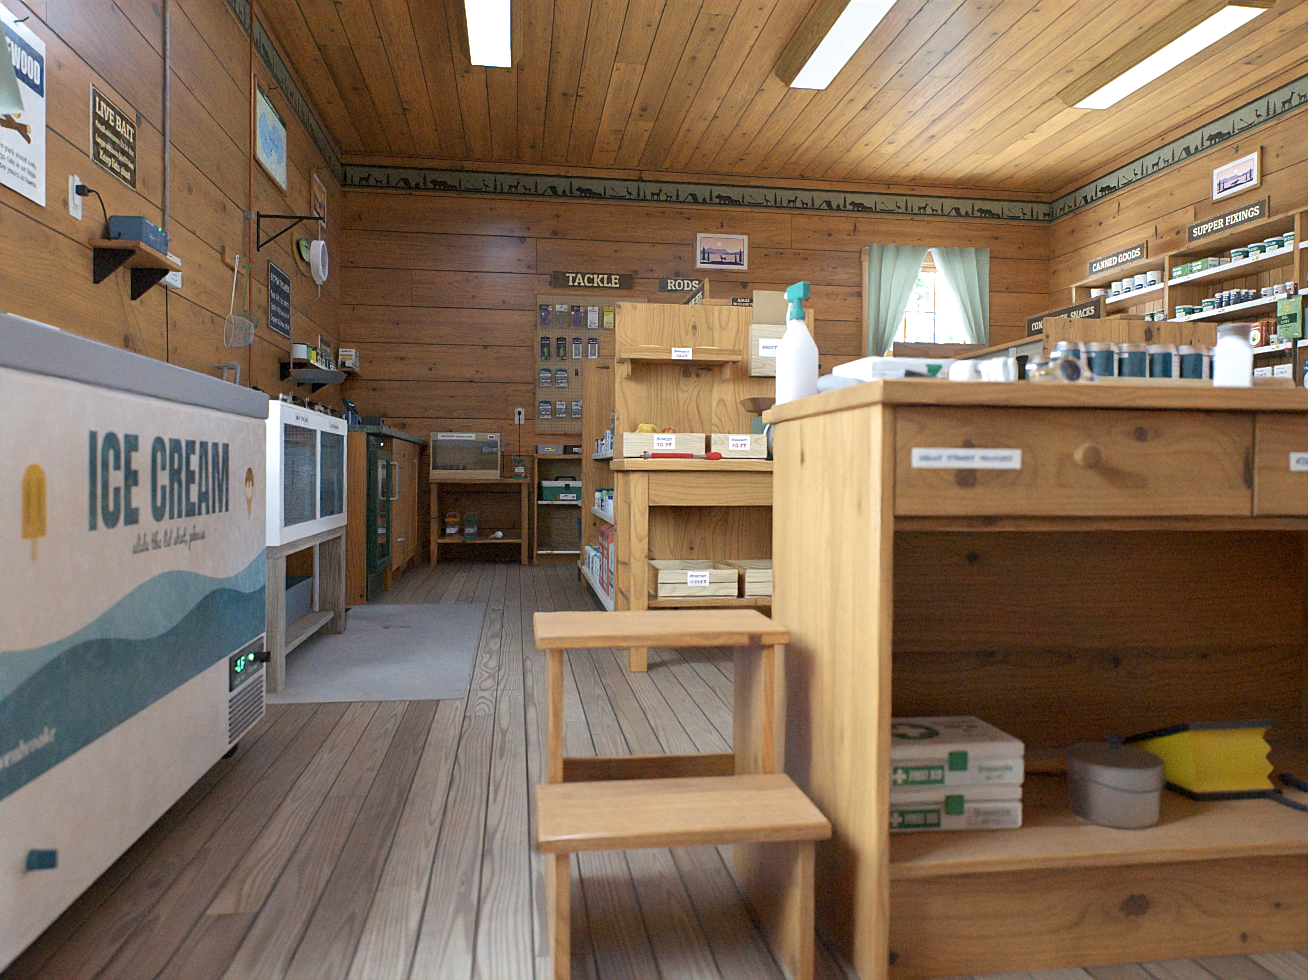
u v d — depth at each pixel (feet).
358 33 16.334
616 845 3.794
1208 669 5.764
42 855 3.735
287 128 16.865
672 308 11.773
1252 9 14.555
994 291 24.846
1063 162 22.807
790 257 24.003
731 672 10.195
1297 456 4.147
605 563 13.399
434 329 22.699
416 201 22.600
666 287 23.494
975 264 24.301
